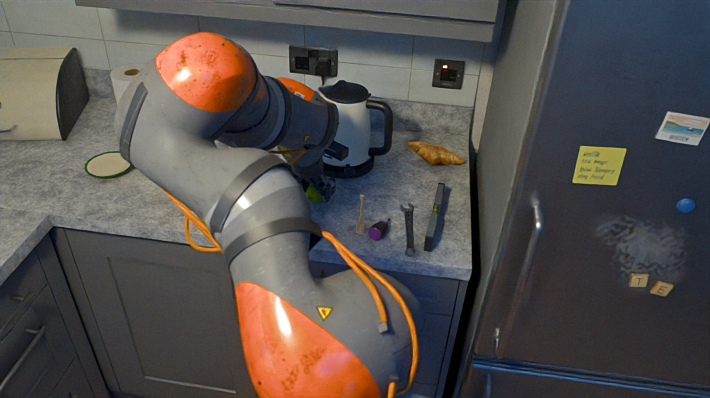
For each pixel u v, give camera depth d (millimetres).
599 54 879
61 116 1629
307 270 698
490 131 1514
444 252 1333
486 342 1302
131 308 1599
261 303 670
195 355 1685
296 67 1715
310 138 1109
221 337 1615
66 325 1558
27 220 1366
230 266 736
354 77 1716
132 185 1495
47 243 1431
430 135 1761
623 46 866
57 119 1622
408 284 1385
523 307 1220
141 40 1746
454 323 1432
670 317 1177
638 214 1040
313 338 645
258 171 734
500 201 1216
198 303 1543
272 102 949
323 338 645
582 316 1211
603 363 1288
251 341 669
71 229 1436
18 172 1522
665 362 1257
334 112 1164
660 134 936
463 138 1754
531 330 1258
